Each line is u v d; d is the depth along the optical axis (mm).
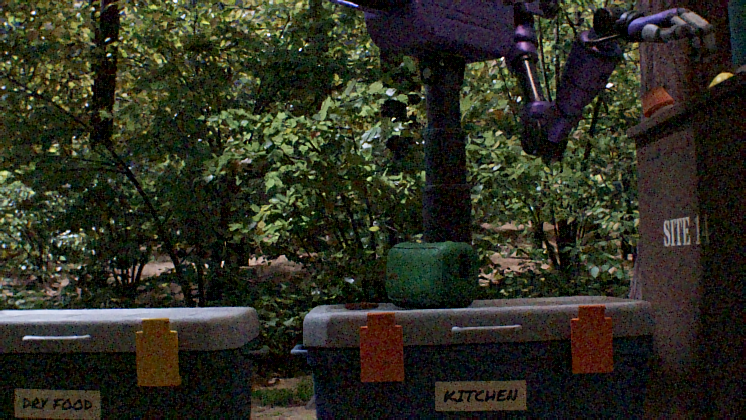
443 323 1598
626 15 2655
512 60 3187
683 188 2006
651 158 2218
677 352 2064
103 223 6902
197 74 29169
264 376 5081
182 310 1963
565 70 2846
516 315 1602
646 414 2297
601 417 1613
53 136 6954
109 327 1587
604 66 2764
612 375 1609
